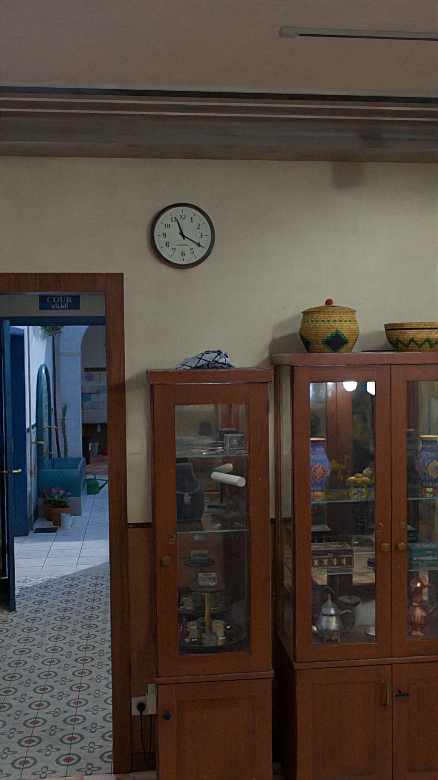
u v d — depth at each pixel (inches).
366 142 129.48
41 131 123.97
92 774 137.41
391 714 125.78
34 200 132.82
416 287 140.97
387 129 129.96
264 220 137.42
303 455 122.69
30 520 333.84
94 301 262.53
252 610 119.98
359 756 125.45
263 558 119.90
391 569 125.20
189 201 135.81
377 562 124.65
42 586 250.87
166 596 118.39
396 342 129.75
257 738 120.75
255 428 119.08
